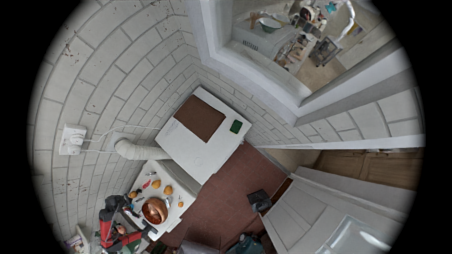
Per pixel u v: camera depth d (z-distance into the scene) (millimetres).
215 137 650
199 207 1389
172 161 833
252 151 1477
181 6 158
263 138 832
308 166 1433
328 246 300
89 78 134
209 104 675
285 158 1457
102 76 171
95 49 100
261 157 1466
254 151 1477
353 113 136
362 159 607
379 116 79
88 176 257
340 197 514
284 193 1197
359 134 148
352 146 189
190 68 518
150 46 246
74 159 169
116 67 196
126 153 376
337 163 951
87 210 259
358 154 687
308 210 708
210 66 437
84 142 203
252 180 1430
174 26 247
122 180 555
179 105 697
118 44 150
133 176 676
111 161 391
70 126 125
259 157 1466
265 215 1162
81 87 122
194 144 647
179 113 641
